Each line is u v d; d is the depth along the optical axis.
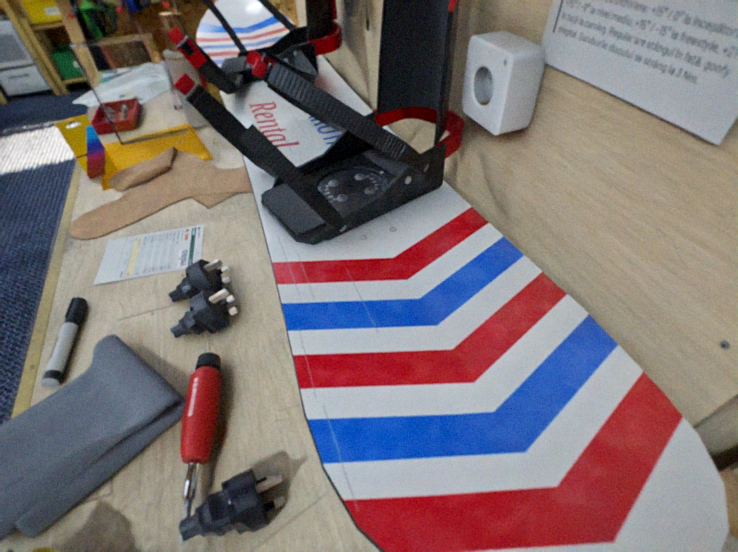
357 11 0.734
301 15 1.217
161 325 0.506
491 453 0.298
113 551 0.337
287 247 0.480
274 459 0.385
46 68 3.347
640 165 0.334
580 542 0.231
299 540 0.338
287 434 0.402
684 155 0.299
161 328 0.503
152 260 0.591
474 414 0.327
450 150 0.525
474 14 0.473
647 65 0.300
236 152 0.811
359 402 0.340
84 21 2.158
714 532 0.218
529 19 0.398
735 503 0.326
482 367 0.358
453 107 0.575
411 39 0.509
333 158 0.581
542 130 0.426
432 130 0.655
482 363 0.361
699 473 0.255
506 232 0.544
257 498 0.321
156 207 0.683
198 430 0.376
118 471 0.383
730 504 0.325
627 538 0.227
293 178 0.367
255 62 0.621
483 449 0.301
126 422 0.397
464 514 0.261
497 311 0.402
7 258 2.005
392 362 0.366
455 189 0.641
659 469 0.264
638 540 0.224
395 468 0.297
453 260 0.454
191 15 2.338
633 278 0.373
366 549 0.331
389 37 0.509
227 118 0.565
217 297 0.476
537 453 0.293
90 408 0.423
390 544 0.252
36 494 0.343
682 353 0.349
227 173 0.747
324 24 0.821
